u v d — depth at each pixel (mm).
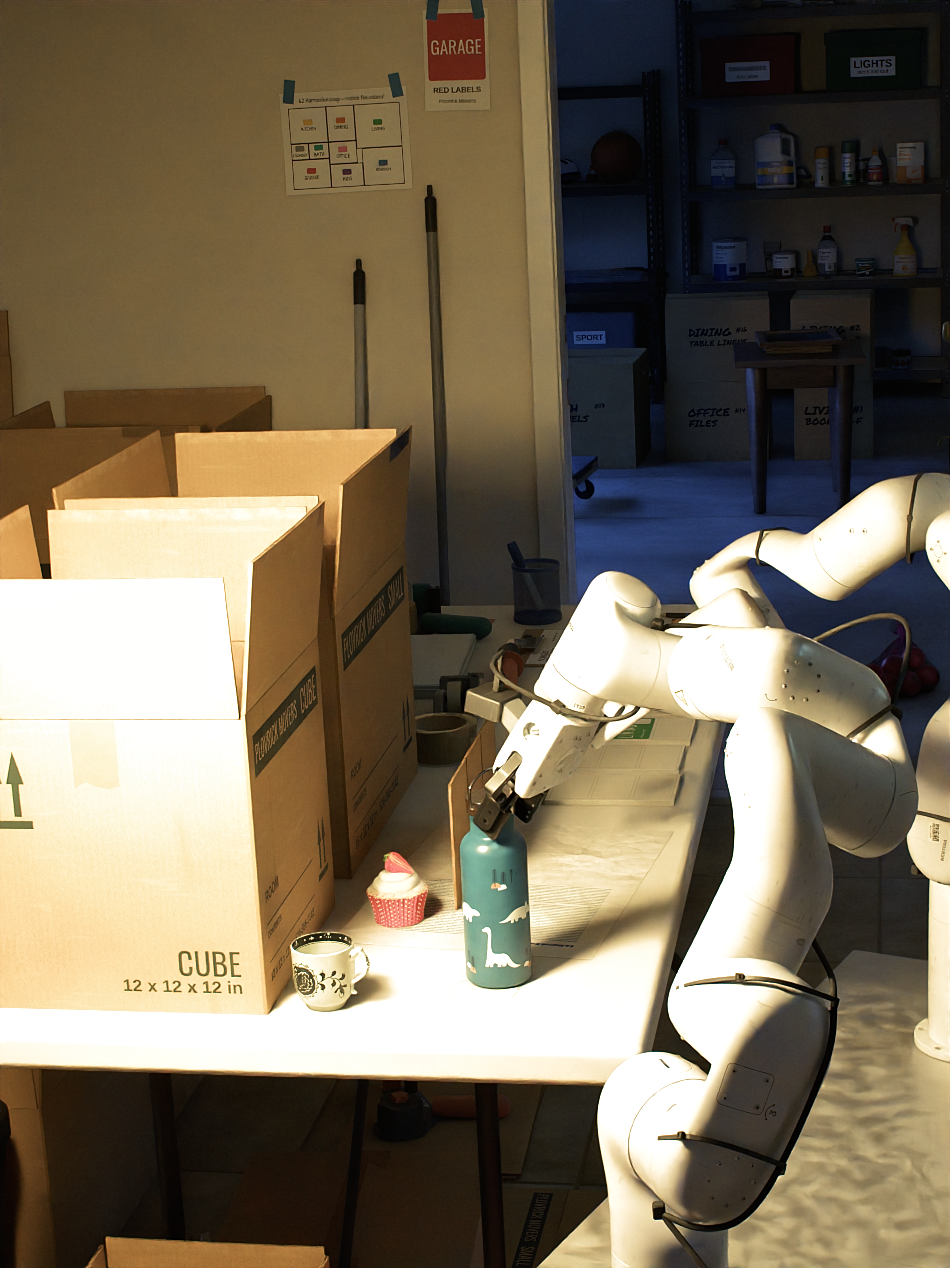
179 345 5216
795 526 8165
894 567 7487
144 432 4731
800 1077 1762
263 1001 2402
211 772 2346
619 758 3175
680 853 2820
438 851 2865
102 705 2345
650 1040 2344
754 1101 1752
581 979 2459
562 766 2365
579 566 7711
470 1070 2319
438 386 5090
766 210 11126
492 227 5035
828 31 10869
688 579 7458
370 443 3081
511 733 2330
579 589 7394
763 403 8296
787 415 10476
